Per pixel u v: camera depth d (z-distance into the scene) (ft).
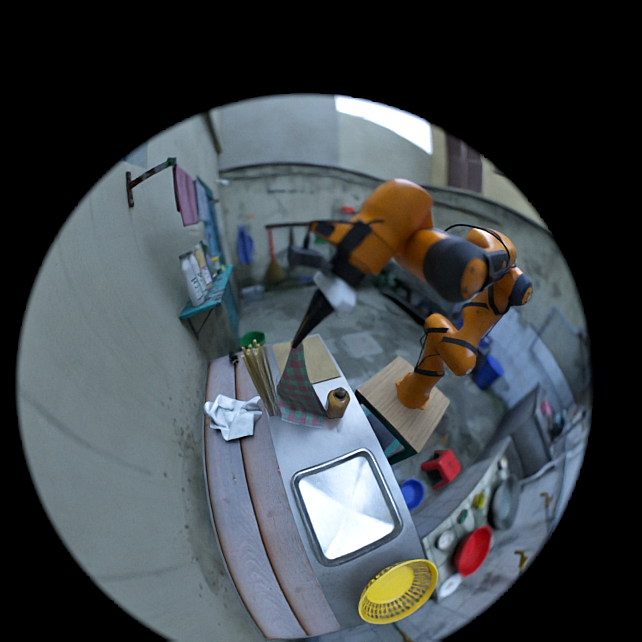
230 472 1.458
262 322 7.452
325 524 1.161
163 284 1.279
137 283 0.810
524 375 2.684
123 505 0.372
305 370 1.258
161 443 1.011
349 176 4.131
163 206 0.738
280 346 2.551
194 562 0.599
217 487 1.348
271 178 3.883
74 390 0.258
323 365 2.289
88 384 0.376
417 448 1.736
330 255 8.655
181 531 0.726
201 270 1.921
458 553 0.910
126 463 0.557
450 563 0.913
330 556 0.951
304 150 2.644
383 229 0.446
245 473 1.462
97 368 0.460
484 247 0.331
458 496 2.077
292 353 1.140
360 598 0.526
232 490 1.345
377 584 0.664
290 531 1.123
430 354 1.555
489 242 0.274
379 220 0.412
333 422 1.800
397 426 1.947
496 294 0.673
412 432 1.876
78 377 0.294
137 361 0.898
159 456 0.927
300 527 1.151
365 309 8.182
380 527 1.084
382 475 1.358
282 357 2.401
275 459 1.560
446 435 3.876
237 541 1.020
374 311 8.091
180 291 1.744
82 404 0.311
